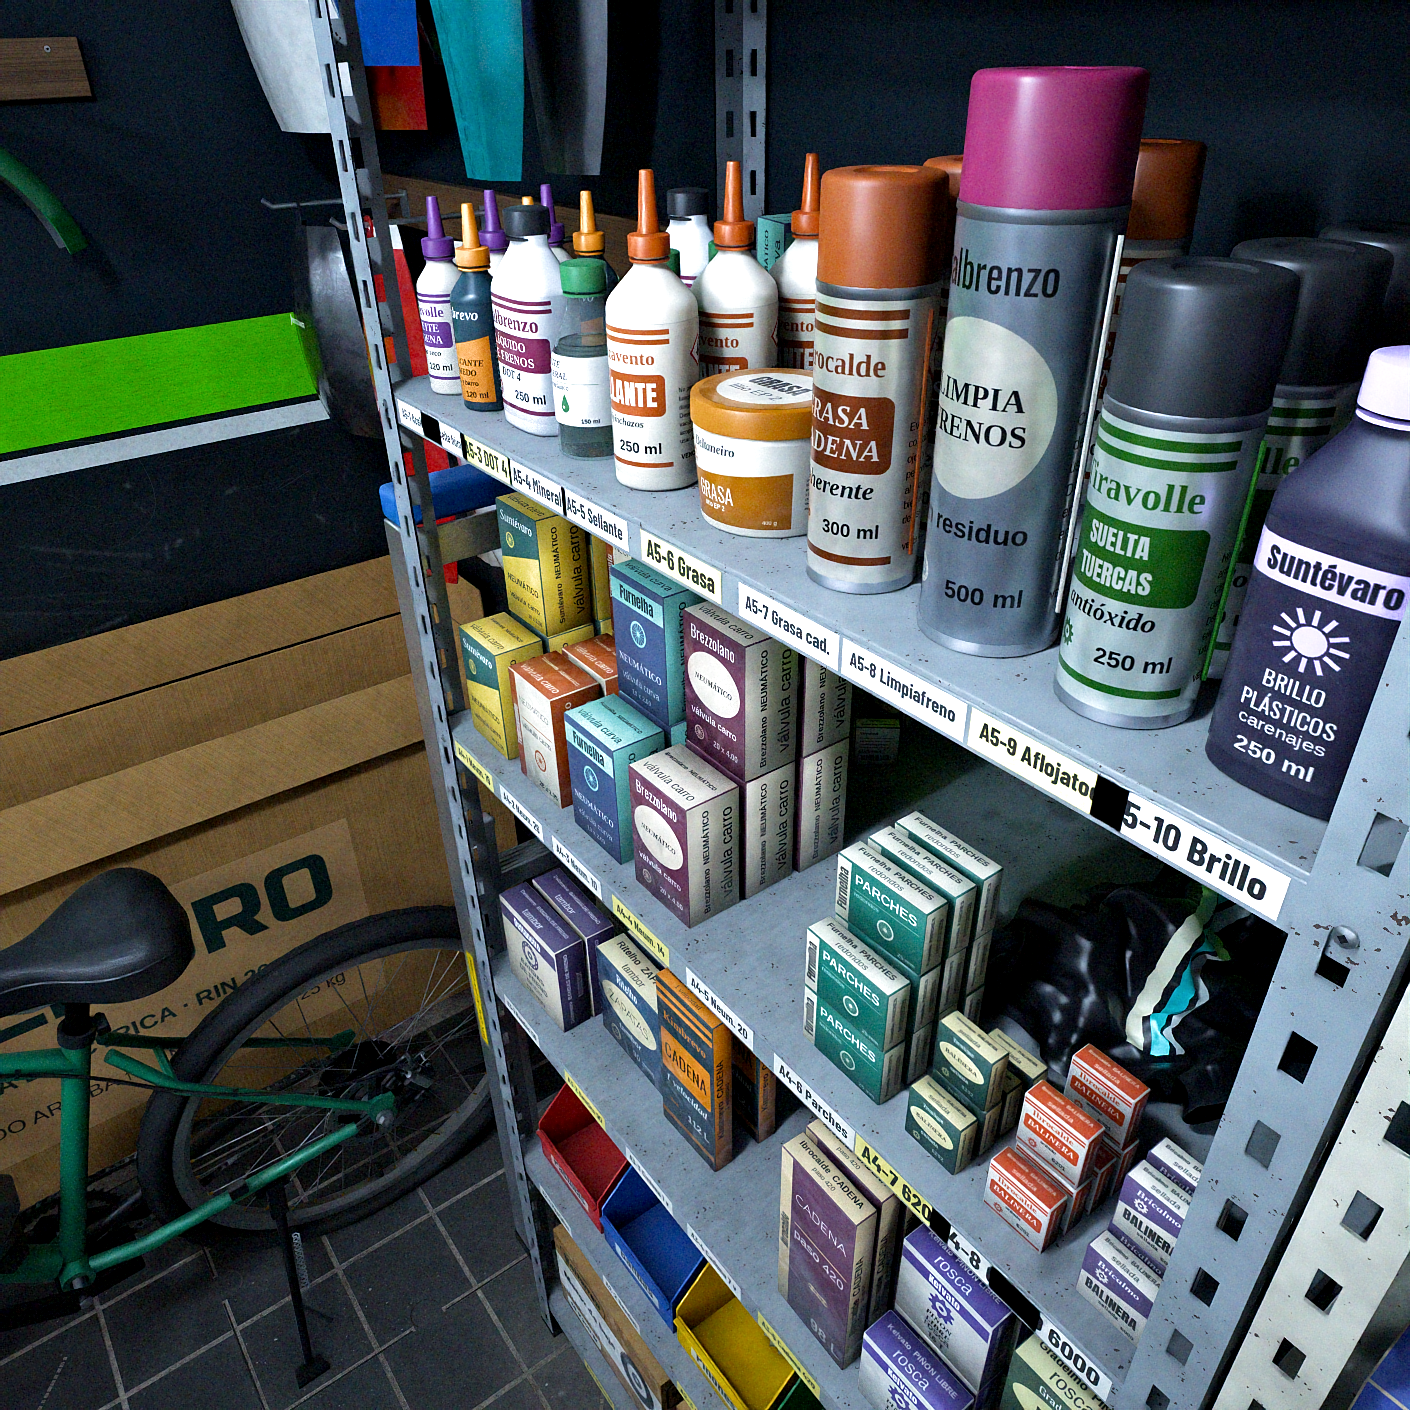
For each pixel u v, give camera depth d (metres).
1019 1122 0.621
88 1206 1.879
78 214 1.544
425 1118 2.022
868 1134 0.684
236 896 1.869
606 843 0.918
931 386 0.523
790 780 0.841
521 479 0.766
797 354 0.724
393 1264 1.781
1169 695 0.442
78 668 1.787
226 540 1.861
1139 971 0.746
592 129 1.101
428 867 2.096
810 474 0.556
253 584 1.921
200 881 1.816
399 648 2.126
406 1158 1.870
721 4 0.970
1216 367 0.372
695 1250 1.334
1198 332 0.368
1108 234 0.412
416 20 1.187
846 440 0.523
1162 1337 0.512
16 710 1.756
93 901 1.272
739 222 0.663
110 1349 1.672
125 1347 1.673
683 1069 1.020
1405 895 0.345
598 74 1.065
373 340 0.900
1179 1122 0.686
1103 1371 0.564
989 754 0.479
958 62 0.832
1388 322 0.440
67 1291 1.439
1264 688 0.393
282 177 1.679
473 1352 1.658
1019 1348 0.735
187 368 1.712
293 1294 1.607
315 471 1.903
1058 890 0.873
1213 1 0.673
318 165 1.702
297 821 1.880
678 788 0.805
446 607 1.062
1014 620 0.493
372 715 1.863
